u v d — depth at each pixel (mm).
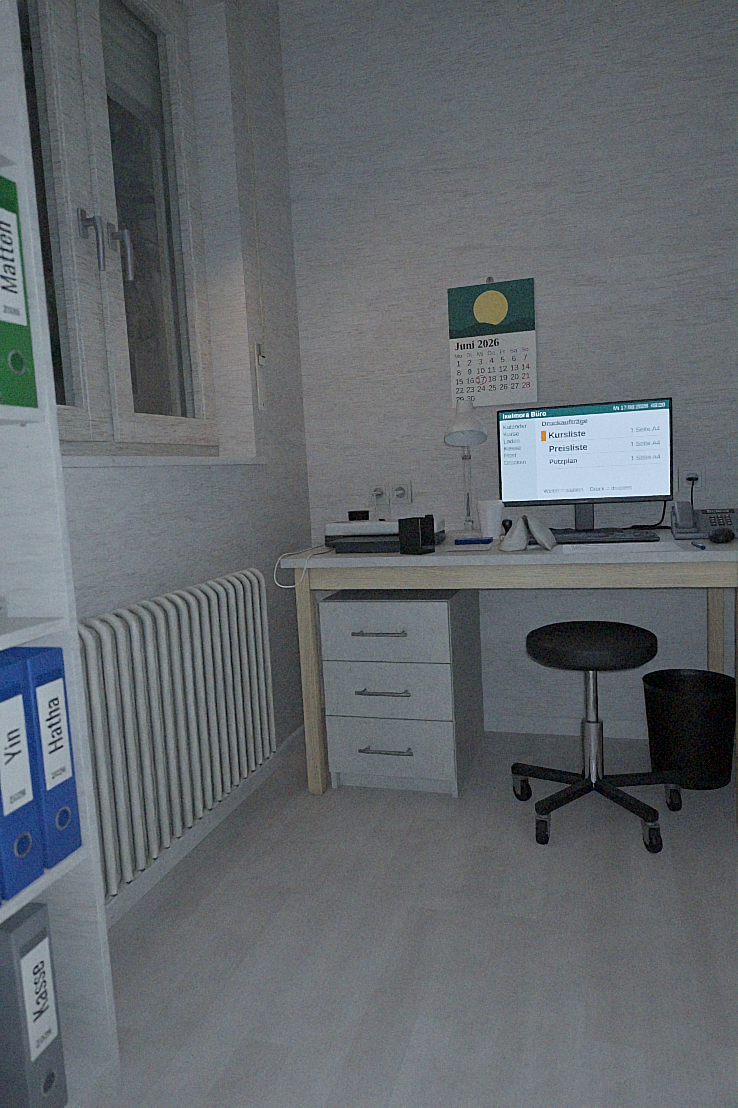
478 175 2605
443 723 2223
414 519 2145
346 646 2287
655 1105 1153
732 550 1871
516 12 2507
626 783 2089
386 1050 1292
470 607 2537
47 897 1218
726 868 1798
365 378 2811
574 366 2586
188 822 1826
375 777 2364
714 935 1551
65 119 1794
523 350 2620
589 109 2477
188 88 2340
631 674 2651
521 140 2550
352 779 2389
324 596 2966
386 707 2271
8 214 1053
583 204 2516
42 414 1103
